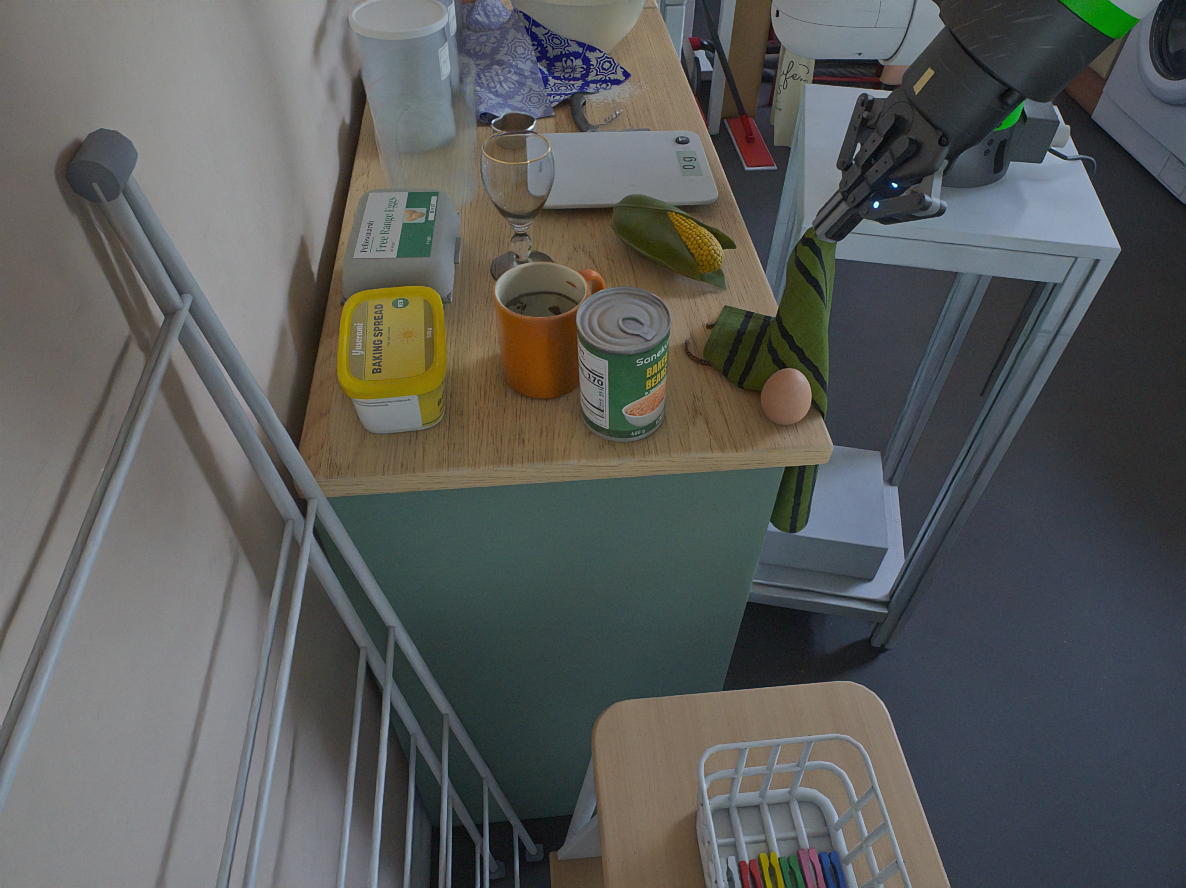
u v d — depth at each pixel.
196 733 0.504
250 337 0.650
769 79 3.250
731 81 2.722
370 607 0.845
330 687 0.825
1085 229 0.924
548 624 0.905
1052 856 1.329
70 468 0.385
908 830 0.745
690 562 0.843
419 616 0.867
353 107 1.141
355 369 0.678
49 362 0.373
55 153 0.389
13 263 0.351
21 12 0.368
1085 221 0.935
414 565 0.799
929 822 1.362
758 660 1.556
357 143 1.154
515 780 1.226
